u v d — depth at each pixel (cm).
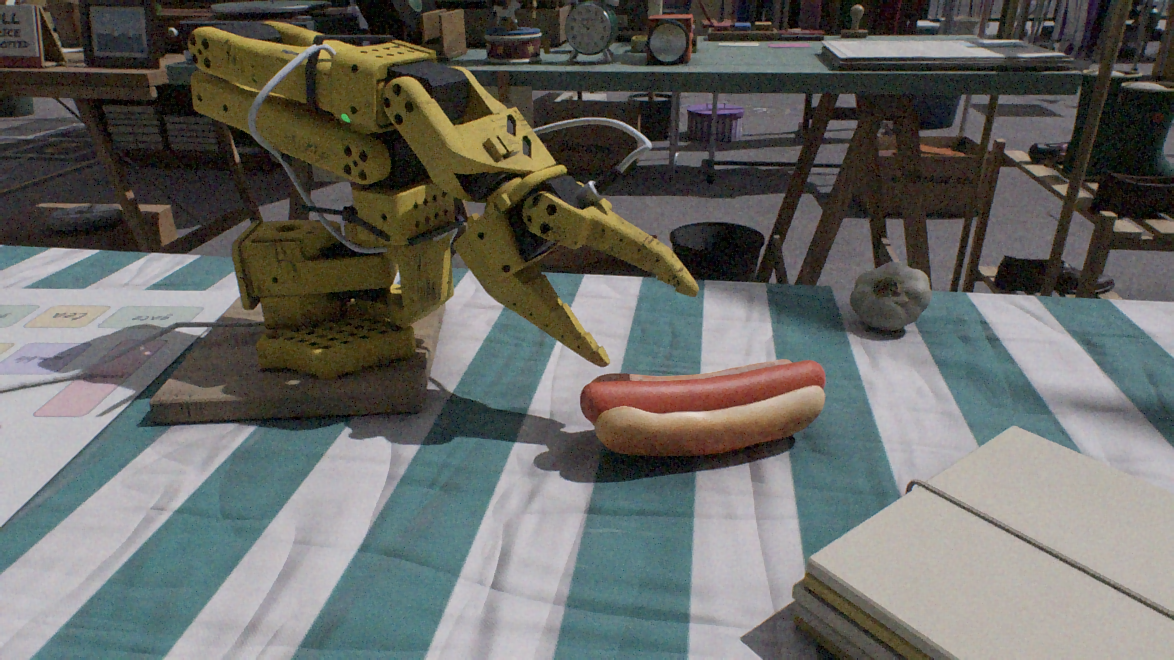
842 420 42.9
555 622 30.3
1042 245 282.6
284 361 45.4
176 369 49.3
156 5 192.8
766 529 35.0
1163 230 152.7
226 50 42.6
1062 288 208.2
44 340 52.7
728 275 213.3
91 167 404.1
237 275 44.9
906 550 28.6
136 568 33.4
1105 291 208.2
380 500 37.2
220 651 29.3
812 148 213.3
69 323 55.1
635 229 39.2
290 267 45.3
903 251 279.2
